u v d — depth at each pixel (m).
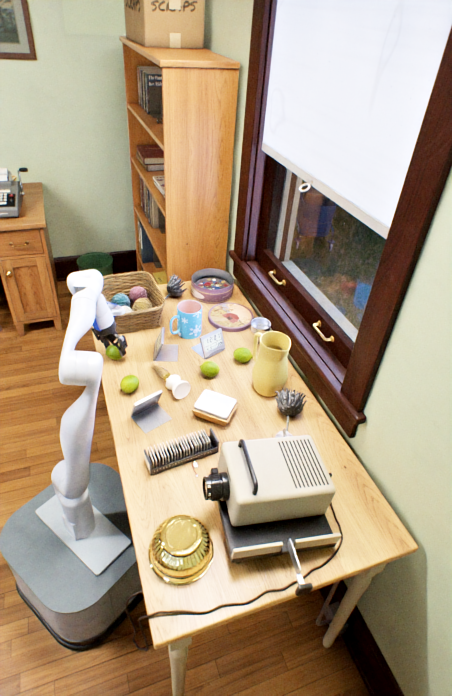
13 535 1.536
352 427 1.339
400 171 1.026
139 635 1.582
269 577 1.037
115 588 1.460
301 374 1.645
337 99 1.204
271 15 1.444
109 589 1.421
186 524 1.048
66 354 1.155
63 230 3.225
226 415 1.362
